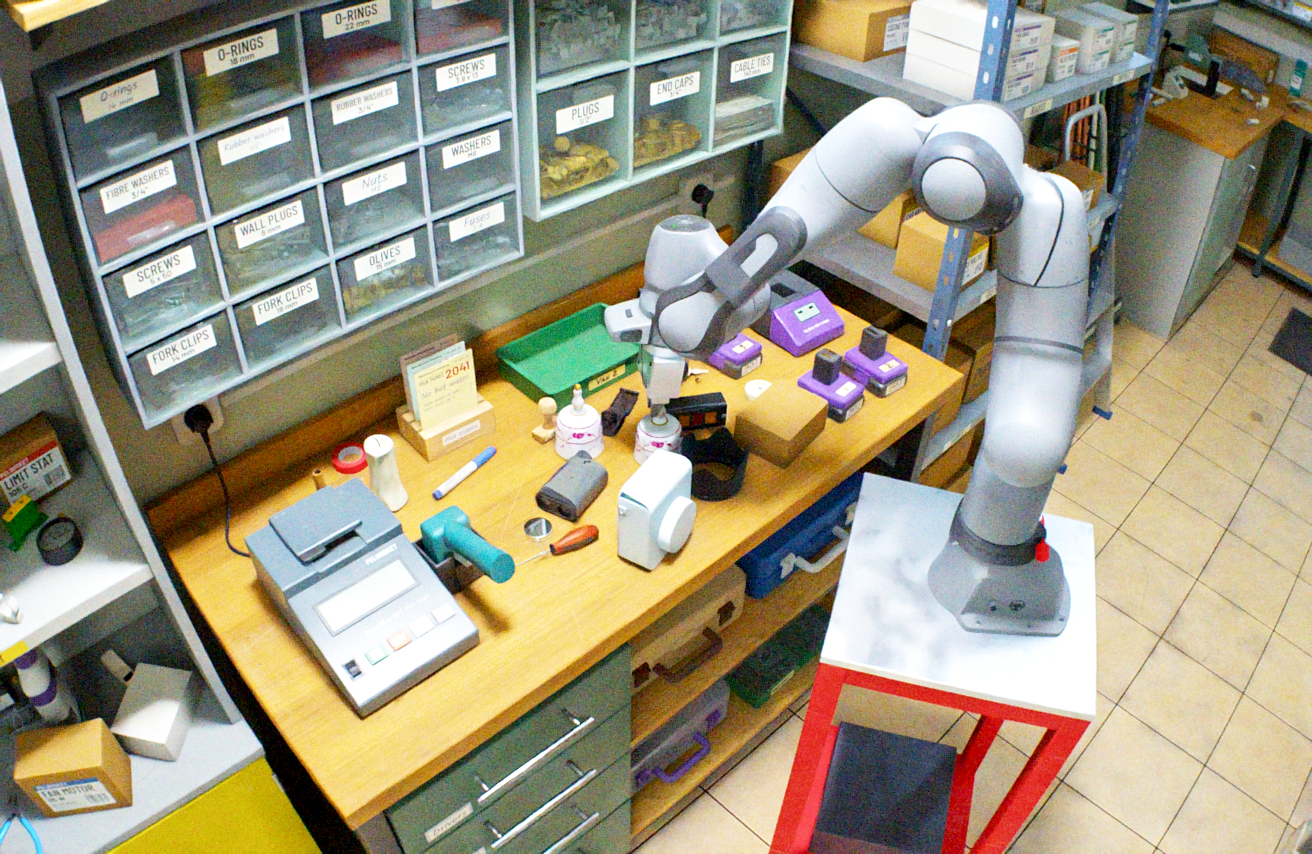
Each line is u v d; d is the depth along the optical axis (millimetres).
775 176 1957
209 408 1299
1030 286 991
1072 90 1678
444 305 1566
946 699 1236
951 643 1266
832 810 1710
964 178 903
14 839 1019
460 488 1442
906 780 1759
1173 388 3234
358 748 1085
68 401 1102
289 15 959
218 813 1194
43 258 739
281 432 1437
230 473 1377
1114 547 2602
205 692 1260
